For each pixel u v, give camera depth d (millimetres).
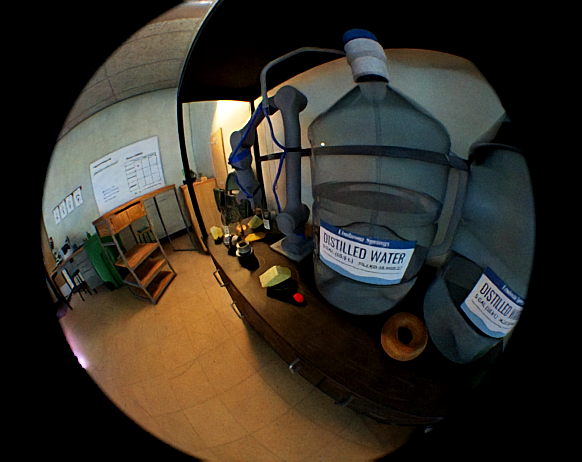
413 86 178
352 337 209
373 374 133
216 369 552
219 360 614
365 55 108
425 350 127
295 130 323
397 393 82
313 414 314
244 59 262
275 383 505
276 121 604
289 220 409
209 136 1317
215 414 266
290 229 416
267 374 558
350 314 255
